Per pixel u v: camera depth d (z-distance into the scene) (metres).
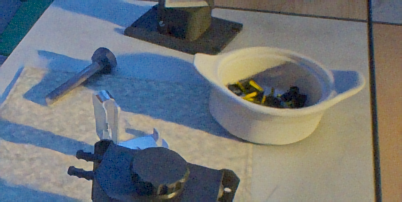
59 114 0.828
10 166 0.751
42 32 1.030
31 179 0.728
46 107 0.845
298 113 0.677
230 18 1.000
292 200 0.661
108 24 1.028
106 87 0.869
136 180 0.517
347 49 0.889
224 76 0.785
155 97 0.837
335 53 0.884
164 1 0.929
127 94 0.850
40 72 0.921
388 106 0.773
